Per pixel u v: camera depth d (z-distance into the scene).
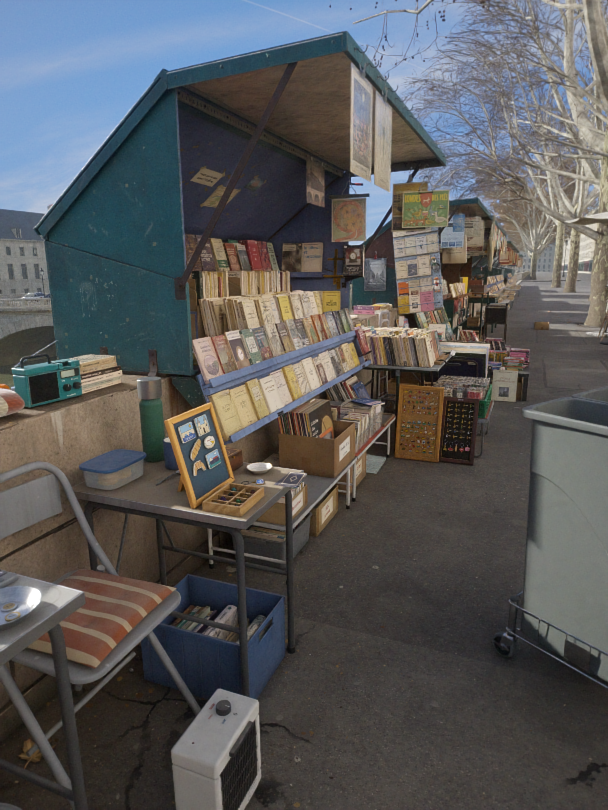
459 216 5.626
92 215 2.127
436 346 4.157
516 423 4.731
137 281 2.110
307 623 2.068
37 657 1.221
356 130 1.685
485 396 3.986
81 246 2.179
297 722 1.611
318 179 3.282
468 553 2.569
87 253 2.169
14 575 1.000
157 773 1.447
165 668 1.739
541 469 1.652
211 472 1.597
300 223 3.865
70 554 1.756
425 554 2.564
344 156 3.274
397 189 3.577
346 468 2.862
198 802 1.228
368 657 1.882
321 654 1.899
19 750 1.518
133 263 2.105
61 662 0.971
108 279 2.159
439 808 1.345
